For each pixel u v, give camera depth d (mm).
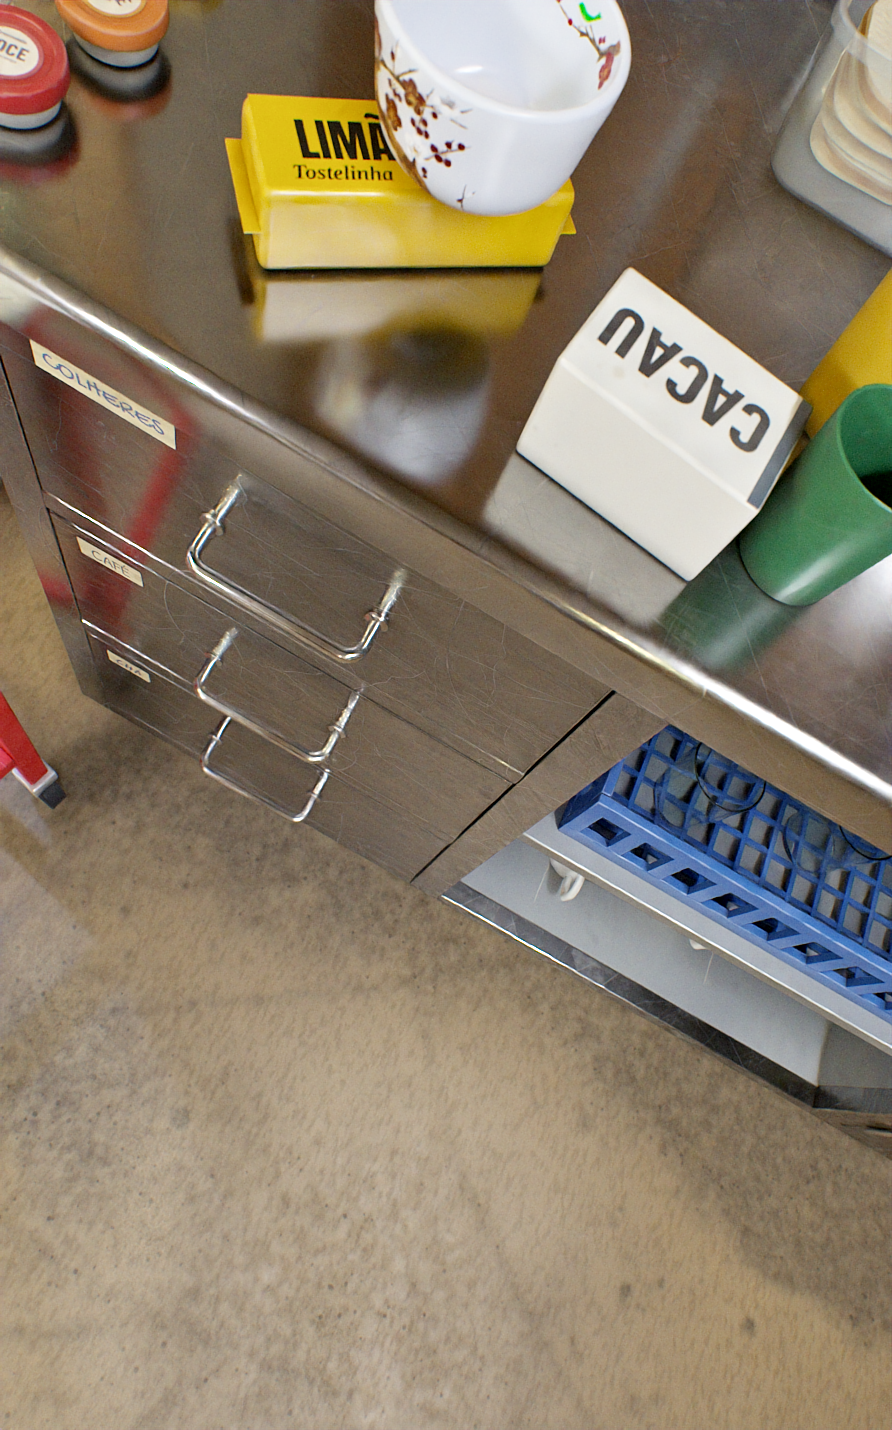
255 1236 1109
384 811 952
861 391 423
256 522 582
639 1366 1170
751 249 581
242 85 516
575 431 443
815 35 675
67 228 455
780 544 461
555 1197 1212
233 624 732
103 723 1268
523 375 499
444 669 630
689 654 465
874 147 594
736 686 466
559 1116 1249
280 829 1282
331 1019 1215
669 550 468
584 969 1141
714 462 419
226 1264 1092
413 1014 1244
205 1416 1038
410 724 734
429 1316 1128
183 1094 1140
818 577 460
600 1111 1265
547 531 468
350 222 459
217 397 450
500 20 449
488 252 503
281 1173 1139
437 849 976
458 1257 1158
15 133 466
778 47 659
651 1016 1144
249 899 1240
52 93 454
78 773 1237
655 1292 1205
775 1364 1214
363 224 463
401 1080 1212
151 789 1255
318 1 554
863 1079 1093
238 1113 1149
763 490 421
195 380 449
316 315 476
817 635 491
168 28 516
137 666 934
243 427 457
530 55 456
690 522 444
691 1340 1197
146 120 490
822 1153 1326
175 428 535
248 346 459
